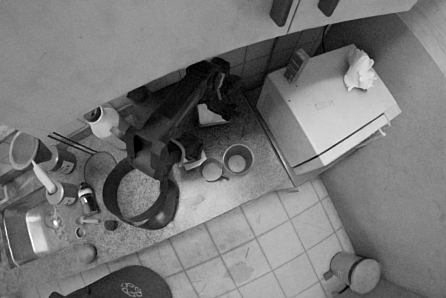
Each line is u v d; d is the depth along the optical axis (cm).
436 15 40.8
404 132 73.0
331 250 150.8
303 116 60.5
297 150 69.4
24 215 82.4
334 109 61.7
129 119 82.8
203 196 75.6
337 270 133.7
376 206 107.9
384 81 73.3
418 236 78.8
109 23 14.4
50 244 81.0
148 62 21.5
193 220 73.1
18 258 67.4
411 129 68.8
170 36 19.5
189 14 17.9
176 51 22.1
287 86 63.1
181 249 148.4
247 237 152.9
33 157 37.2
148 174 40.6
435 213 66.3
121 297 86.8
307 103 61.8
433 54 47.8
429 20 43.7
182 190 75.9
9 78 12.5
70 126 68.9
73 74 17.0
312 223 157.0
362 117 61.5
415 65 56.2
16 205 73.5
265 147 81.5
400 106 70.4
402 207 86.5
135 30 16.6
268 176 78.5
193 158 70.3
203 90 46.5
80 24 12.9
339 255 144.2
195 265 145.4
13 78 12.8
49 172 74.7
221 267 145.7
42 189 75.4
